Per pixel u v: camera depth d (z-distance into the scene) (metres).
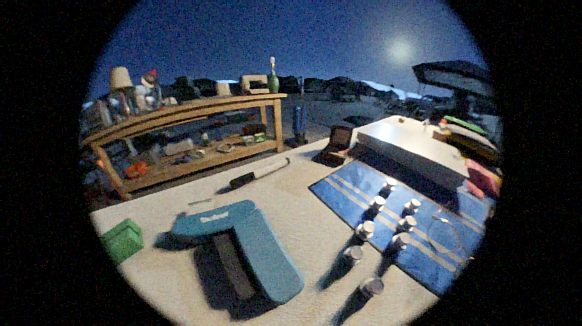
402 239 0.089
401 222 0.117
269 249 0.097
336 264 0.097
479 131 0.266
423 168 0.206
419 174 0.210
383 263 0.087
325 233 0.132
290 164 0.272
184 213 0.144
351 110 5.578
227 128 2.994
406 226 0.106
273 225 0.143
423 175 0.203
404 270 0.071
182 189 0.188
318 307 0.061
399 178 0.208
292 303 0.066
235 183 0.195
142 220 0.110
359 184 0.205
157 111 0.773
